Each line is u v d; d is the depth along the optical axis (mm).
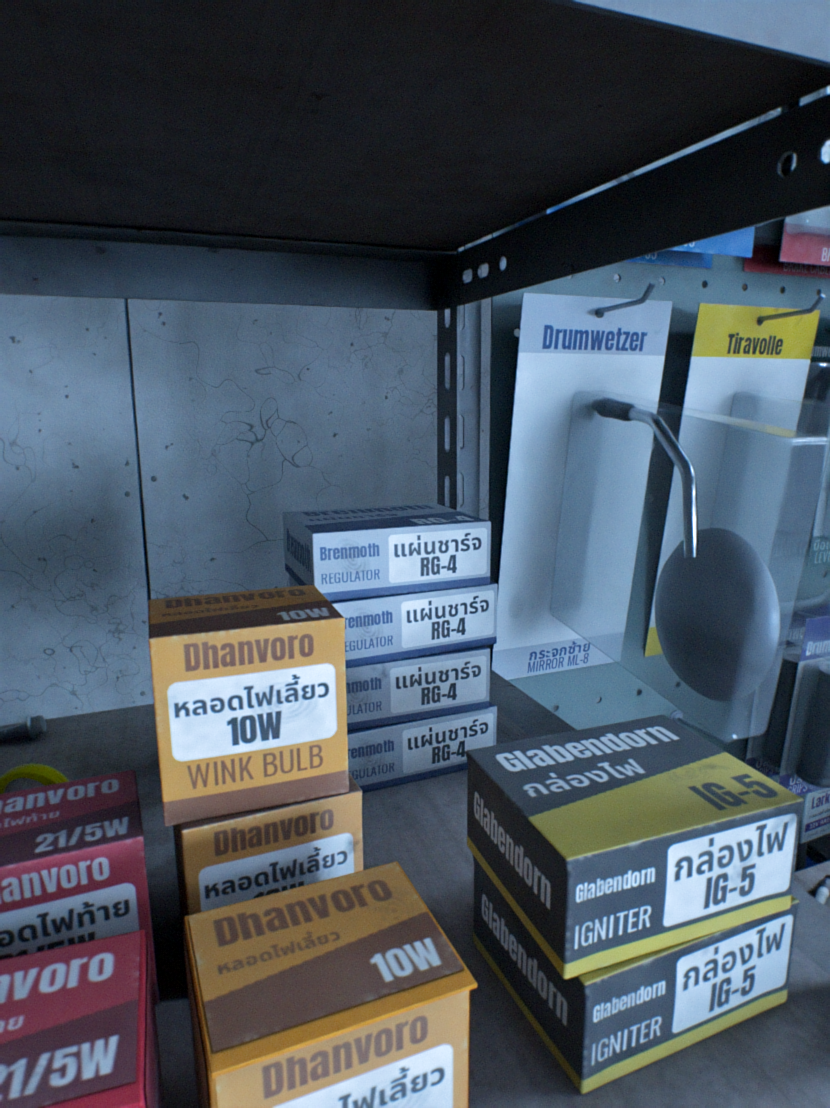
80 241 501
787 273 721
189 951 215
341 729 292
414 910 229
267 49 238
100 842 265
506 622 662
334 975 203
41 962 207
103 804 291
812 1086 249
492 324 614
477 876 308
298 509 1124
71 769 471
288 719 282
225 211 443
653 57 245
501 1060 261
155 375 1014
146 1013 199
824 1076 253
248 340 1052
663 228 358
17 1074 172
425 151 338
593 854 234
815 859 1260
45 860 257
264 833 287
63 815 283
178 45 234
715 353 656
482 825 292
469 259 551
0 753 492
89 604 1035
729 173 317
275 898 235
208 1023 187
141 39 230
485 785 287
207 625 273
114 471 1016
